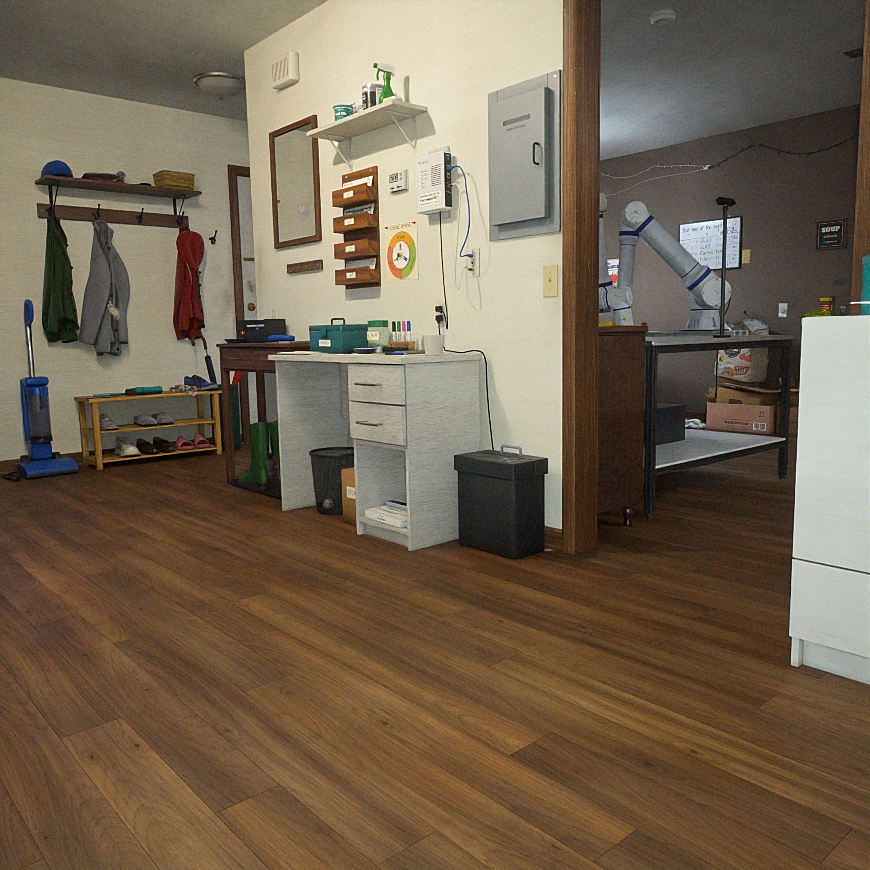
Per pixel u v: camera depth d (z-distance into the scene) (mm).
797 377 6176
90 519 3604
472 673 1904
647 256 7093
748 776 1446
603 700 1752
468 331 3209
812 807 1349
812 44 4422
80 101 5006
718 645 2041
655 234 4154
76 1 3662
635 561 2787
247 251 5869
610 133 6354
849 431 1735
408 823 1328
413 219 3400
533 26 2792
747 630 2137
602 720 1663
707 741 1571
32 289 4915
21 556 3012
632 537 3107
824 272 5939
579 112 2694
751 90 5266
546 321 2887
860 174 2018
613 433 3118
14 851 1276
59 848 1281
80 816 1366
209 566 2832
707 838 1273
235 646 2099
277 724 1674
